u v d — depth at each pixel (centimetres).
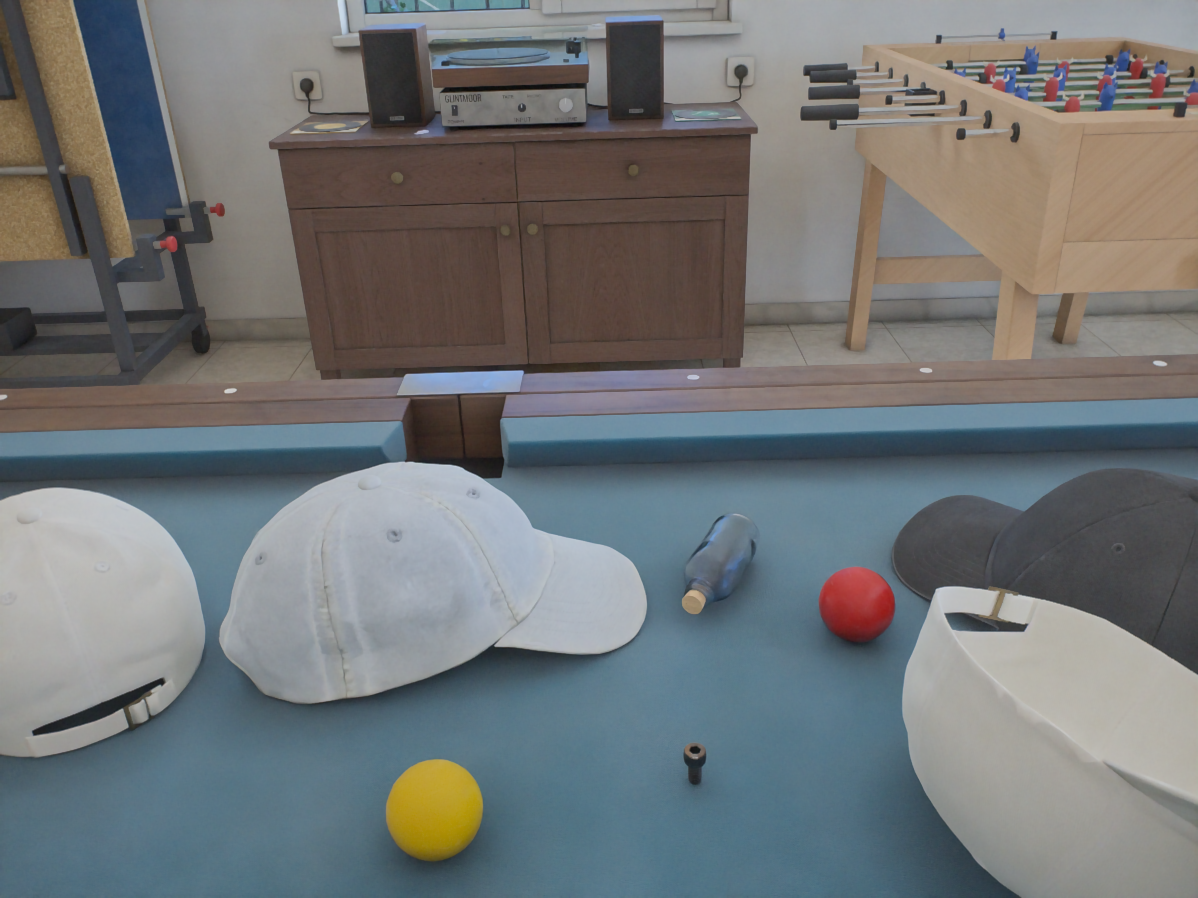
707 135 271.0
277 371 325.6
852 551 77.8
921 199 244.8
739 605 71.9
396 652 62.4
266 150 323.7
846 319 350.3
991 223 200.6
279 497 88.2
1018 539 66.0
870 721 61.0
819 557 77.1
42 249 276.2
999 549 68.7
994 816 43.3
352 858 53.0
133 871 52.6
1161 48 266.5
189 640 65.8
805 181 329.1
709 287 292.8
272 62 311.5
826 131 321.9
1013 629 64.0
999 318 200.4
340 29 307.3
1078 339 329.7
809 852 52.4
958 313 349.5
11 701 58.3
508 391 96.8
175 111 318.0
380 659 62.4
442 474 65.8
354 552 60.5
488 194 279.4
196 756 60.0
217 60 311.2
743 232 284.7
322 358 301.5
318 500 62.1
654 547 79.1
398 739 60.8
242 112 318.3
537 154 274.5
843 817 54.4
